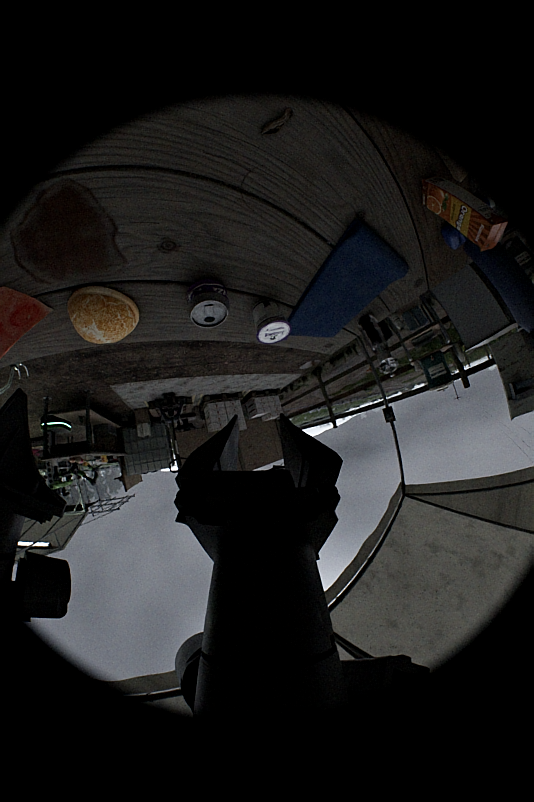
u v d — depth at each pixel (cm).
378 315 33.8
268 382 302.0
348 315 32.4
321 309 29.4
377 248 12.7
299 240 14.0
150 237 9.0
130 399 192.5
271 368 240.0
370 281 21.1
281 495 5.7
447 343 78.3
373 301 27.9
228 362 187.0
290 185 6.5
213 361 174.1
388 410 119.6
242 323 30.2
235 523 5.6
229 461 10.5
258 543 5.4
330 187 6.2
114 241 7.2
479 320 30.9
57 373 76.8
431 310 76.9
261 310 24.3
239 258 15.8
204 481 7.1
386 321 153.5
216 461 8.0
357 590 43.0
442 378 91.0
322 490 6.5
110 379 129.0
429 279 17.6
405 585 31.5
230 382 251.4
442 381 91.2
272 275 19.8
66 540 108.9
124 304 14.6
